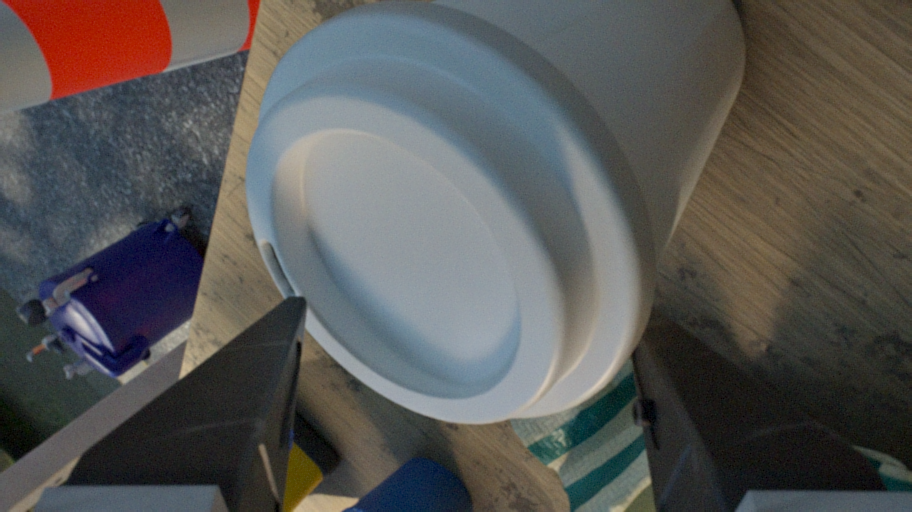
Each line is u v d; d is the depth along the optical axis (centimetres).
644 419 13.5
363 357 15.6
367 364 15.6
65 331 180.7
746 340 25.7
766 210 22.7
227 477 10.4
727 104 18.8
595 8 14.5
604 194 11.1
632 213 11.4
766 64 20.4
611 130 12.0
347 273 15.6
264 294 43.8
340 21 12.4
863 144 20.1
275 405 12.4
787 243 22.9
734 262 24.3
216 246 44.0
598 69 12.7
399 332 15.3
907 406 23.5
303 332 15.0
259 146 13.5
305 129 12.5
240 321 47.5
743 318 25.3
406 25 11.6
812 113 20.4
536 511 39.3
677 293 26.3
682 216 24.5
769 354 25.4
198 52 84.8
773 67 20.3
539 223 10.9
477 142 10.8
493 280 12.3
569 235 11.4
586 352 13.1
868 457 24.3
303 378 46.7
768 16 19.7
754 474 10.7
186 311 195.3
